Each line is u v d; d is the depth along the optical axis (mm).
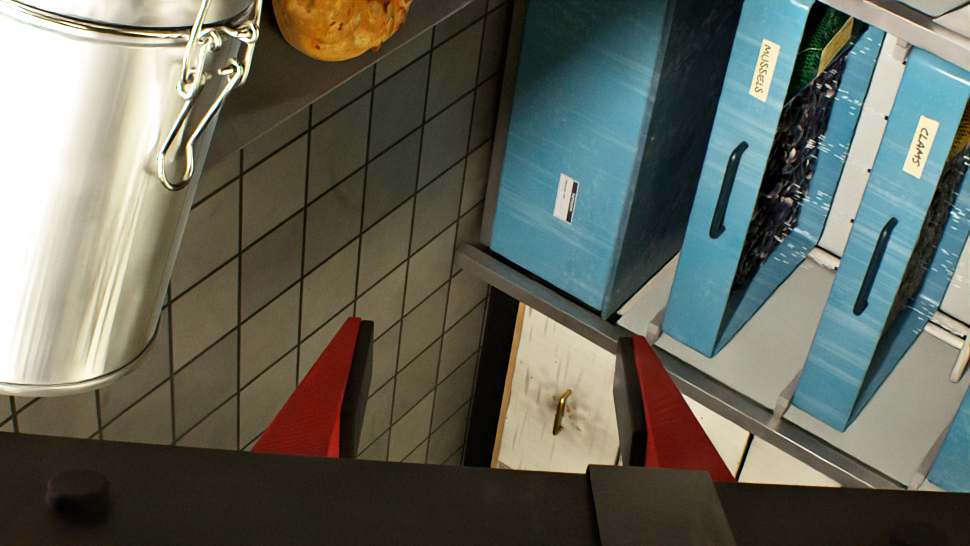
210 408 2572
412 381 3213
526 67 2776
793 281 3148
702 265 2760
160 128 416
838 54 2785
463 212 3028
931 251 2962
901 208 2441
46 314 432
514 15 2752
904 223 2452
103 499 146
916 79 2308
